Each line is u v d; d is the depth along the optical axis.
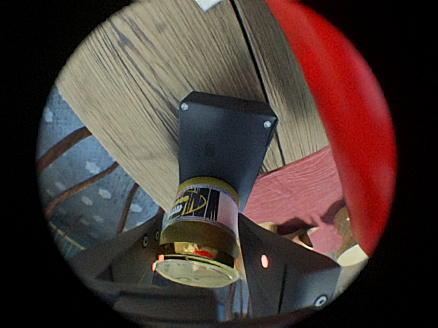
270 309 0.064
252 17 0.113
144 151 0.194
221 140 0.136
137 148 0.192
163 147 0.190
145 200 1.434
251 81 0.143
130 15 0.111
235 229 0.128
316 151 0.185
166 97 0.154
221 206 0.130
